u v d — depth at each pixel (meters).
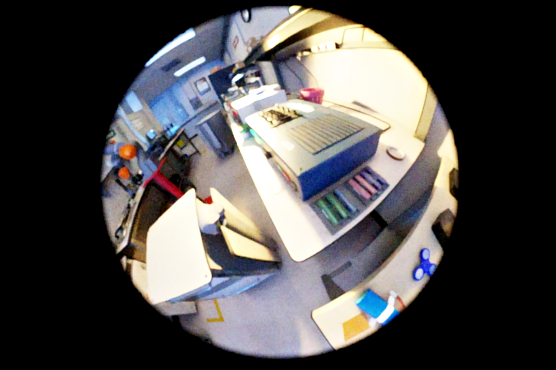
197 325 0.523
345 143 0.229
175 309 0.445
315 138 0.264
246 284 0.564
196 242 0.312
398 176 0.242
